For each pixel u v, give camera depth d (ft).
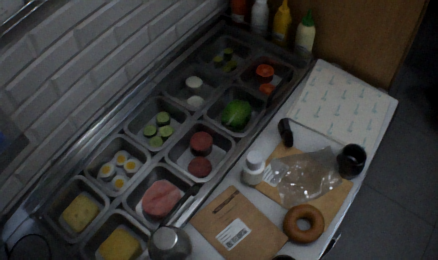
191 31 3.898
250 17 4.176
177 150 3.424
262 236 2.769
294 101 3.511
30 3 1.924
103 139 3.405
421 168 6.434
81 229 2.990
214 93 3.685
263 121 3.356
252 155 2.790
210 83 3.968
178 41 3.796
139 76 3.535
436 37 8.775
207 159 3.368
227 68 3.994
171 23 3.498
